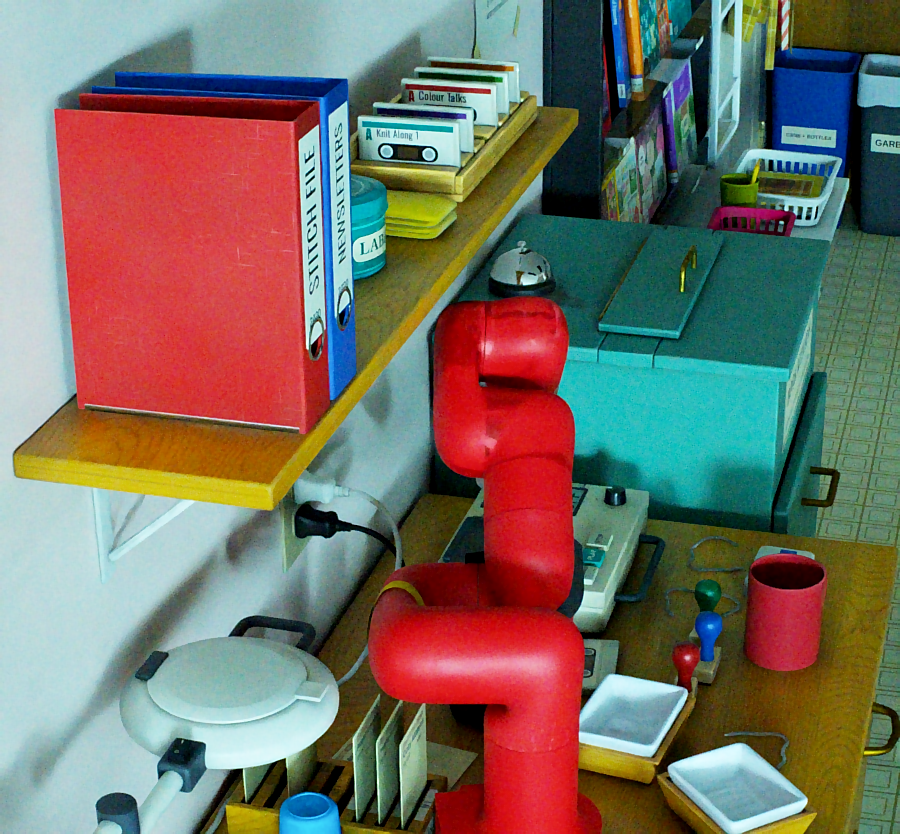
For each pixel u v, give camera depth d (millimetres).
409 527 2404
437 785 1834
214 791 1908
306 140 1385
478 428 1811
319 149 1414
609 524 2279
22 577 1469
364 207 1709
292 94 1471
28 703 1498
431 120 1921
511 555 1757
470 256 1828
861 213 5546
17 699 1479
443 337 1865
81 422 1477
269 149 1370
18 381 1432
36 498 1479
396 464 2396
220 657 1629
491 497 1799
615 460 2457
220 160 1384
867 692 2054
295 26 1902
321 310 1456
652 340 2420
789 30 5643
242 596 1931
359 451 2248
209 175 1391
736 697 2052
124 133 1396
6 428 1421
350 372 1538
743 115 5105
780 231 3799
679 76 3792
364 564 2312
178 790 1505
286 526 2022
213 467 1406
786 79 5424
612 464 2461
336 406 1500
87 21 1471
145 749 1731
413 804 1803
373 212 1718
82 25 1463
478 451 1815
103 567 1598
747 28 4570
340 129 1452
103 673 1629
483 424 1812
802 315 2490
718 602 2231
